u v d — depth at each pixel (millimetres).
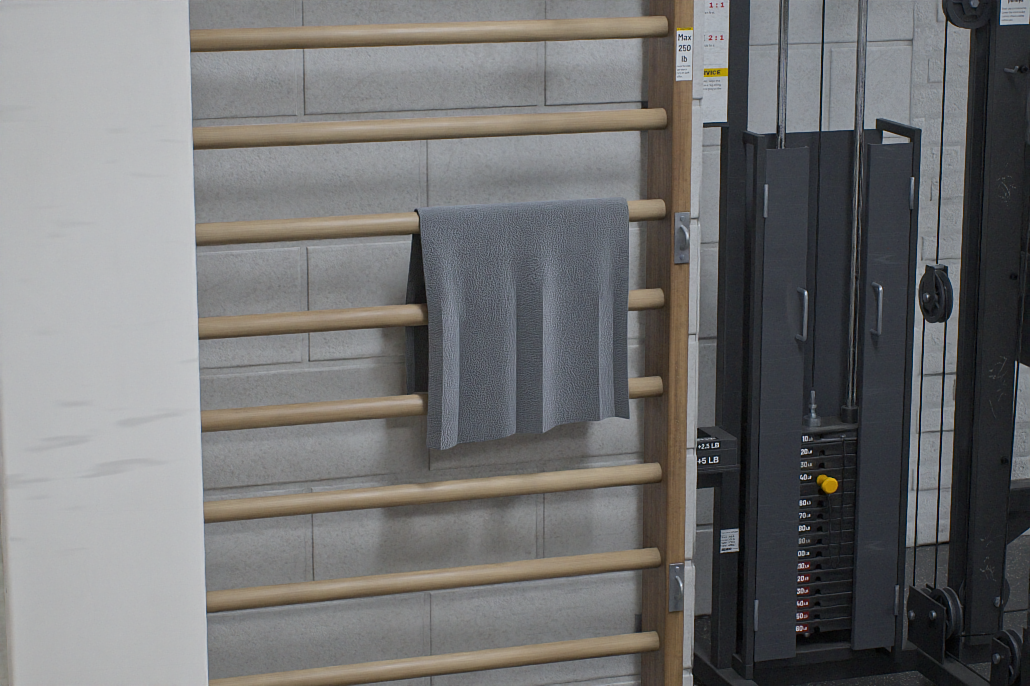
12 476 777
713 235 5007
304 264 3927
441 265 3842
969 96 4661
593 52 3996
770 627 4623
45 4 749
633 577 4223
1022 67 4566
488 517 4114
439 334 3849
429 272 3841
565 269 3914
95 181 765
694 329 4158
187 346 785
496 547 4130
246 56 3822
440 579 3978
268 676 3932
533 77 3973
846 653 4732
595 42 3993
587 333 3940
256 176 3868
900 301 4561
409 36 3769
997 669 4500
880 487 4632
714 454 4473
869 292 4537
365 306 3968
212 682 3905
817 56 4993
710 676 4711
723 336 4545
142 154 768
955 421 4805
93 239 769
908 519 5667
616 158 4048
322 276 3935
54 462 780
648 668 4187
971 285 4733
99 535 790
